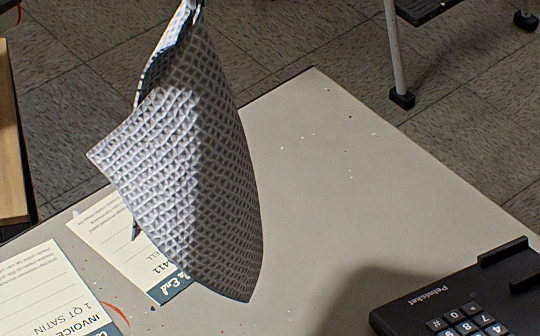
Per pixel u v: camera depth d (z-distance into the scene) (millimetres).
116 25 2948
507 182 2627
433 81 2840
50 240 1282
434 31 2961
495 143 2706
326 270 1267
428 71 2863
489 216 1323
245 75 2838
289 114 1423
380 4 3026
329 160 1374
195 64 950
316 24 2968
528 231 1310
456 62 2887
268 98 1441
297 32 2946
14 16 1570
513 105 2791
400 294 1248
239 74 2840
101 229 1294
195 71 954
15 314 1216
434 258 1281
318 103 1437
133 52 2883
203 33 937
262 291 1246
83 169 2622
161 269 1259
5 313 1217
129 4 3003
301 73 1475
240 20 2972
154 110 979
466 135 2721
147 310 1226
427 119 2753
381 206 1329
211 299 1238
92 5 2997
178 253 1055
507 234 1306
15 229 1544
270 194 1337
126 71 2837
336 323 1221
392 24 2665
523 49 2924
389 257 1281
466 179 2630
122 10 2987
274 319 1223
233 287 1108
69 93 2782
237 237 1072
